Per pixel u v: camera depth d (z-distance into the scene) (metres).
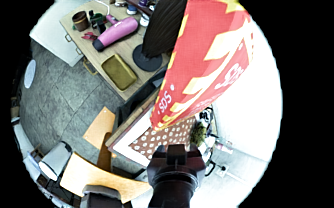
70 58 0.551
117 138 0.244
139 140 0.268
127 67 0.286
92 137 0.885
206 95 0.099
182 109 0.110
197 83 0.060
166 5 0.057
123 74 0.290
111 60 0.266
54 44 0.220
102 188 0.199
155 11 0.082
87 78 0.813
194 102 0.103
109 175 0.228
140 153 0.275
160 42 0.142
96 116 0.904
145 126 0.272
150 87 1.125
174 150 0.102
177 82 0.087
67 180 0.139
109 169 0.411
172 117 0.133
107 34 0.193
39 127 0.457
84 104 0.832
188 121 0.348
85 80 0.806
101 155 0.507
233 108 0.306
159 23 0.099
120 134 0.250
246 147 0.252
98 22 0.151
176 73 0.084
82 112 0.828
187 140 0.367
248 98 0.175
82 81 0.791
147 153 0.286
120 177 0.246
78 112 0.806
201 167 0.067
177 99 0.096
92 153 0.898
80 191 0.161
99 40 0.194
